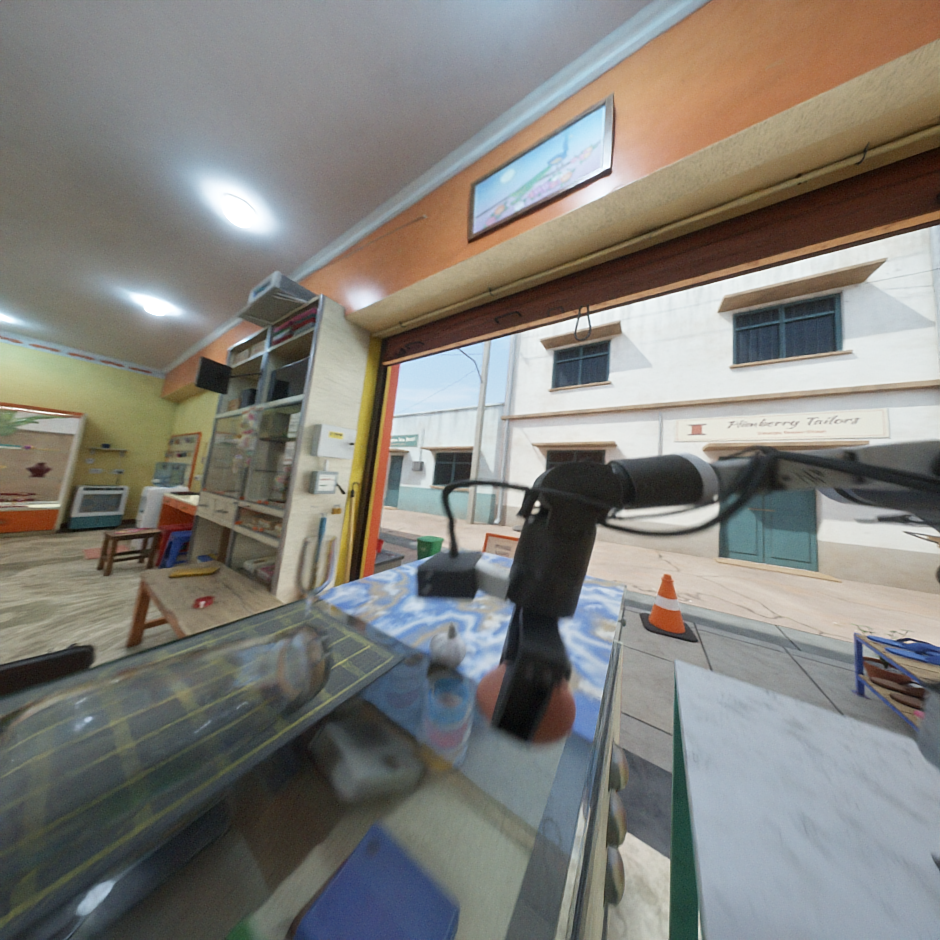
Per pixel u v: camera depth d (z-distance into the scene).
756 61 0.716
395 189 1.410
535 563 0.207
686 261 1.004
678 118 0.799
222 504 1.933
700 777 0.269
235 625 0.481
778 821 0.236
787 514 3.832
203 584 1.416
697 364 4.527
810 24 0.667
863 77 0.608
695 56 0.798
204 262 1.999
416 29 0.900
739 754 0.295
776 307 4.151
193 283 2.241
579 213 0.948
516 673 0.153
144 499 3.210
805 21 0.673
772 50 0.701
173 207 1.580
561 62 0.953
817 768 0.284
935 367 3.276
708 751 0.296
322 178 1.377
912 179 0.746
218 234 1.748
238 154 1.292
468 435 6.822
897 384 3.336
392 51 0.950
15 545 2.949
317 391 1.551
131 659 0.385
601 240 1.052
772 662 1.641
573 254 1.124
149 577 1.464
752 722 0.337
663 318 4.886
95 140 1.268
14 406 3.191
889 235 0.764
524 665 0.153
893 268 3.555
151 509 3.058
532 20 0.870
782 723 0.338
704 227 0.977
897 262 3.545
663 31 0.856
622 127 0.887
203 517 2.104
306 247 1.812
